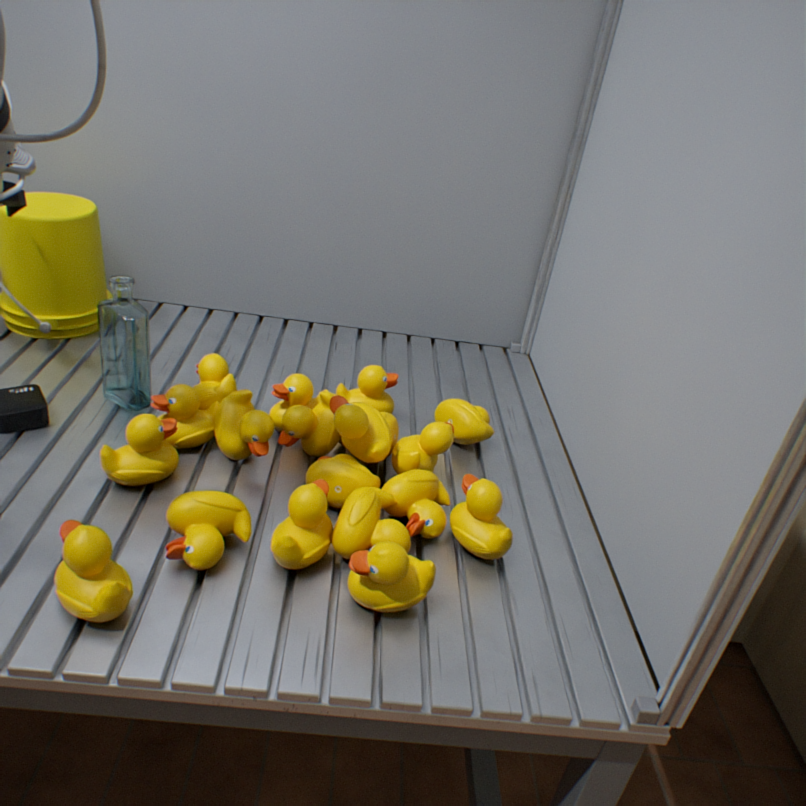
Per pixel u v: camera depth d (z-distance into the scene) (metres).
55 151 1.198
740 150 0.677
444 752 1.466
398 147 1.197
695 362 0.714
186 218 1.256
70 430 0.939
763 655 1.768
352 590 0.726
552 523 0.914
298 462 0.950
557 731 0.667
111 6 1.091
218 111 1.168
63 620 0.672
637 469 0.820
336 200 1.242
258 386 1.113
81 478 0.857
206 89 1.151
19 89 1.150
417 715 0.655
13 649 0.650
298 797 1.341
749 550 0.555
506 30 1.110
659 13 0.924
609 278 0.988
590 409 0.999
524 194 1.238
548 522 0.915
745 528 0.561
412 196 1.239
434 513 0.832
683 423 0.723
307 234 1.272
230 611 0.711
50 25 1.104
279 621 0.709
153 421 0.835
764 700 1.708
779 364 0.575
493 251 1.289
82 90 1.151
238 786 1.342
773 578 1.753
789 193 0.590
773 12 0.649
